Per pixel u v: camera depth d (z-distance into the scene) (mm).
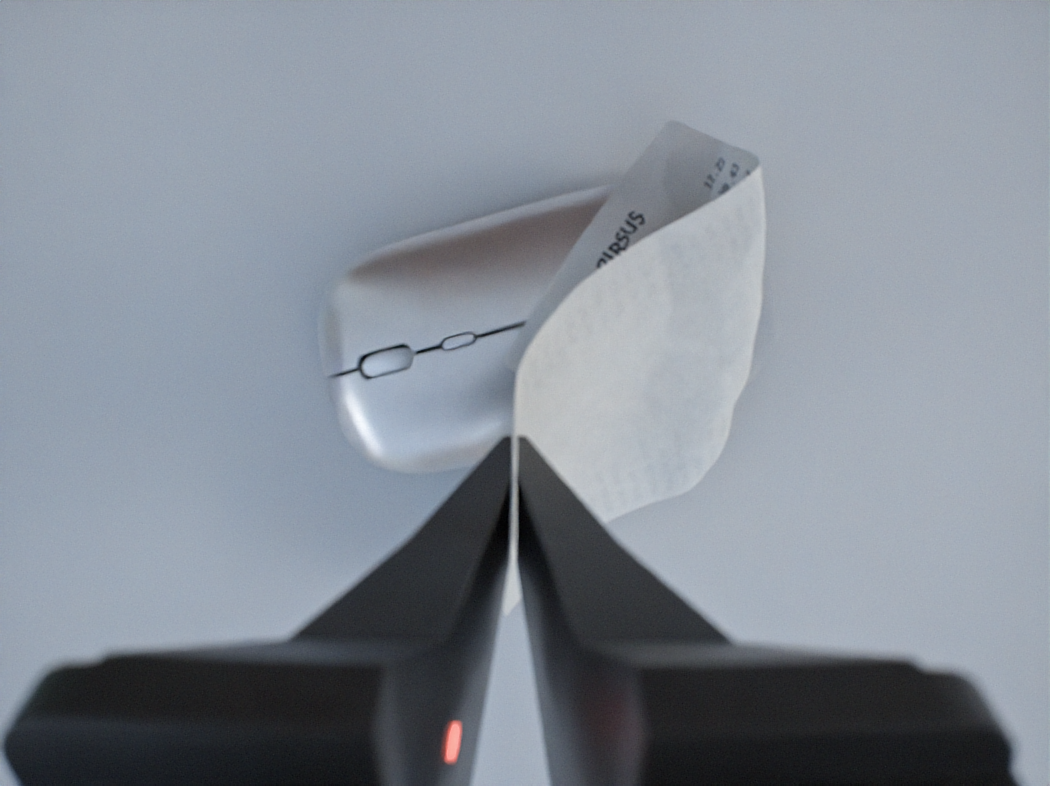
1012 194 179
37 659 192
